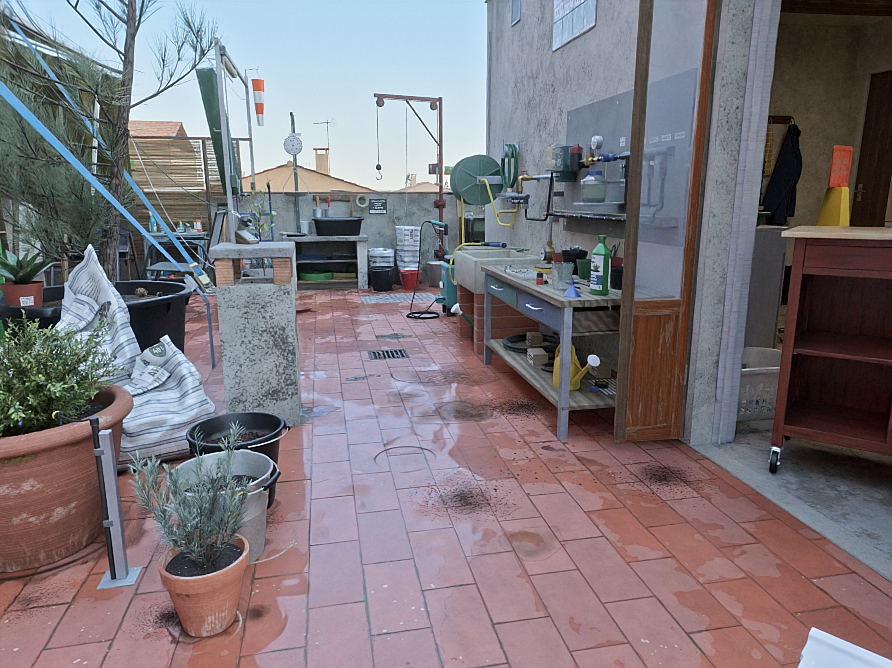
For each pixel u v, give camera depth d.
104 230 3.010
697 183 2.302
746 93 2.263
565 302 2.453
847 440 2.157
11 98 2.414
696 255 2.402
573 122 3.485
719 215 2.344
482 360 3.843
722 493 2.135
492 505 2.053
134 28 2.914
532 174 4.215
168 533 1.423
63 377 1.786
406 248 6.861
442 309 5.406
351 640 1.438
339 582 1.651
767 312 3.093
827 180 5.857
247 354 2.655
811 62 5.574
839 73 5.652
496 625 1.485
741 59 2.232
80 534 1.783
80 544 1.799
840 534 1.872
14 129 2.609
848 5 4.778
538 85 4.028
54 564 1.746
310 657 1.387
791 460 2.398
